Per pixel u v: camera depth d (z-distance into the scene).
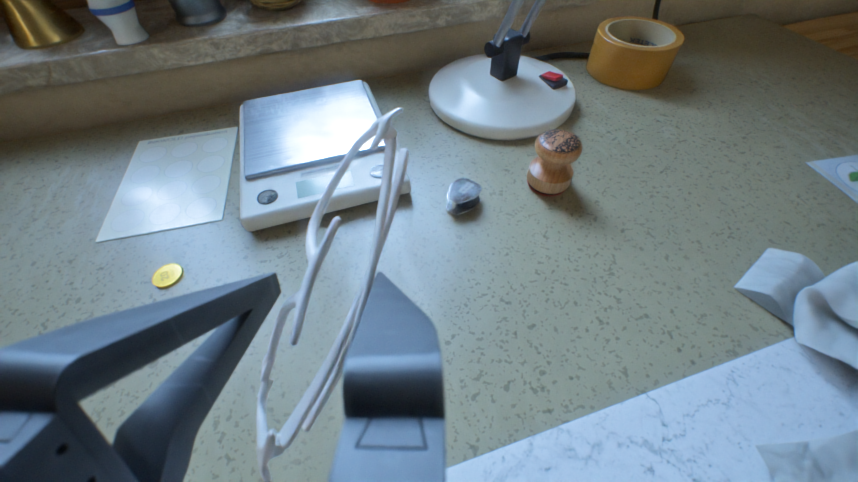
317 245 0.305
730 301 0.266
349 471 0.059
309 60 0.457
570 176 0.325
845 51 0.564
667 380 0.232
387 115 0.135
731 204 0.326
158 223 0.323
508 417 0.220
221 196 0.343
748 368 0.233
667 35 0.447
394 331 0.083
